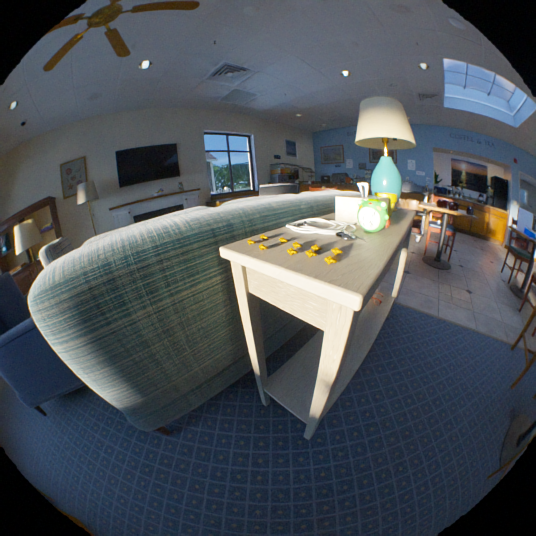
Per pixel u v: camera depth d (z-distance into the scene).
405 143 0.698
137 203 2.355
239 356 0.696
